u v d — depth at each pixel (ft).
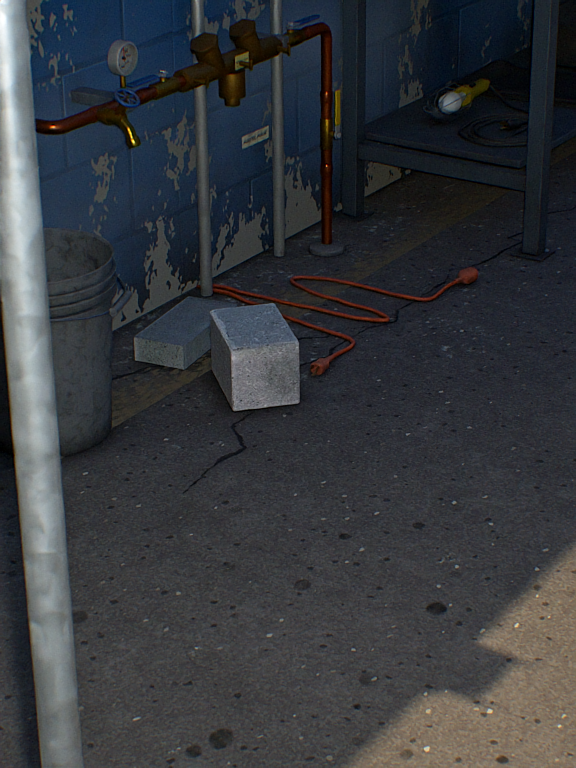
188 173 13.052
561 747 8.277
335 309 13.089
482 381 11.929
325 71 13.525
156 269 13.017
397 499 10.457
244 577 9.679
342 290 13.424
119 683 8.783
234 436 11.225
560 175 15.835
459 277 13.450
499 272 13.725
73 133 11.857
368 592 9.527
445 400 11.668
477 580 9.626
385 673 8.837
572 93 15.524
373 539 10.037
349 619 9.288
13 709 8.594
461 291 13.381
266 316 11.815
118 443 11.153
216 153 13.309
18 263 3.215
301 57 13.985
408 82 15.508
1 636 9.176
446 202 15.211
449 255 14.067
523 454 10.961
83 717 8.529
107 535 10.109
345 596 9.493
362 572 9.714
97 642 9.116
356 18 14.127
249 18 13.241
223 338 11.556
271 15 13.253
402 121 14.928
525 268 13.796
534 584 9.583
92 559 9.869
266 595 9.510
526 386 11.851
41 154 11.640
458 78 16.286
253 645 9.076
